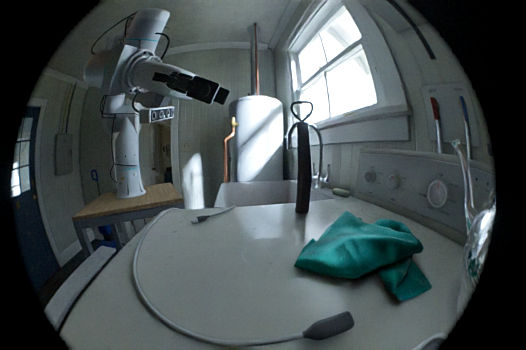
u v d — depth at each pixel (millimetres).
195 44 1138
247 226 224
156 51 1042
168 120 4351
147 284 94
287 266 132
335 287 96
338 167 685
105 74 108
